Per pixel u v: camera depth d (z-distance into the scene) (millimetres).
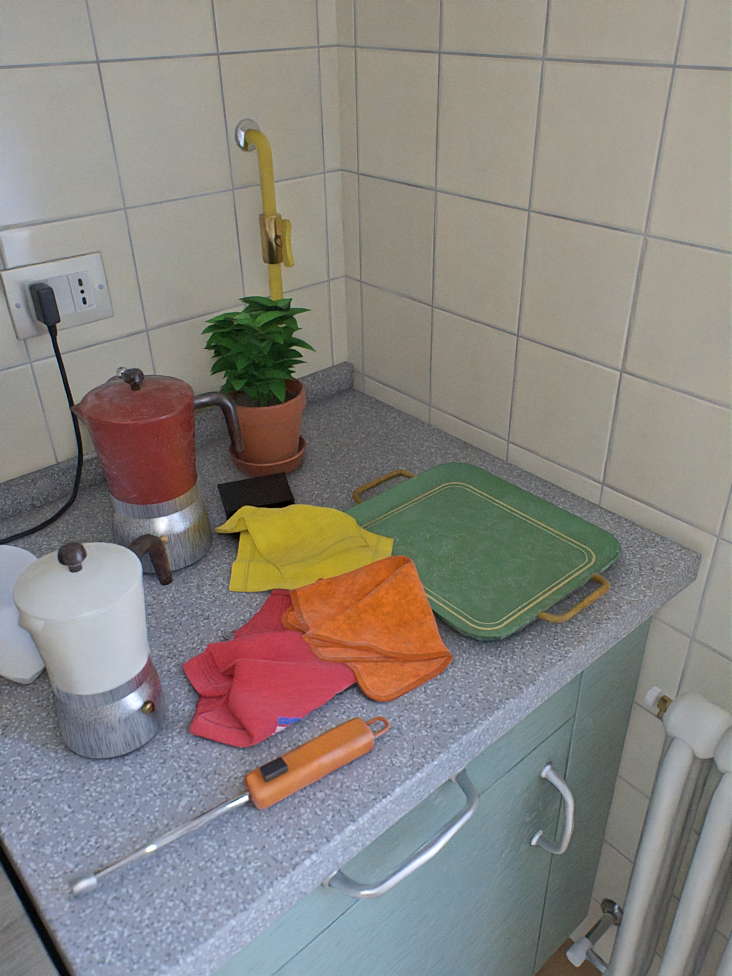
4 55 812
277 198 1084
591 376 939
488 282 1005
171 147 960
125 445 790
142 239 980
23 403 962
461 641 783
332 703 718
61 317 945
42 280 912
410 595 793
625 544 914
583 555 891
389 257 1125
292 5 992
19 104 837
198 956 541
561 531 930
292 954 711
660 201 799
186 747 680
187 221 1010
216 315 1092
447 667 754
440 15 916
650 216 813
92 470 1026
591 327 914
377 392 1260
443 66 938
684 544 927
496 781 867
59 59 846
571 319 930
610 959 1351
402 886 808
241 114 1003
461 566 877
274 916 587
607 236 857
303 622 781
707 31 713
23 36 817
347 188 1138
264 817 622
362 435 1143
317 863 599
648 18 747
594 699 964
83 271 939
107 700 640
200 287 1058
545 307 952
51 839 610
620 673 988
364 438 1136
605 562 875
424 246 1066
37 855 600
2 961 566
